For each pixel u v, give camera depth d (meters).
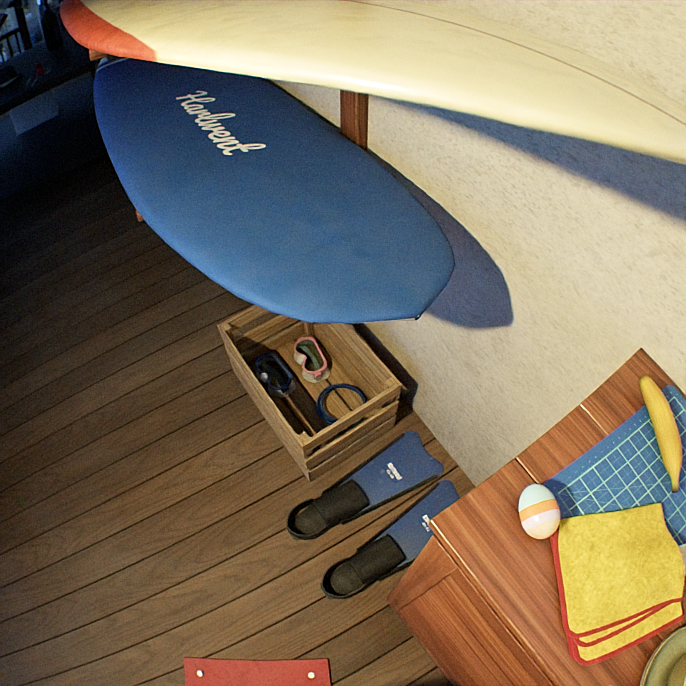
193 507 1.346
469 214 0.875
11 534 1.213
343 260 0.671
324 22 0.270
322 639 1.118
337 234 0.715
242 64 0.225
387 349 1.531
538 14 0.495
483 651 0.562
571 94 0.190
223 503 1.360
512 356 0.961
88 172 2.545
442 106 0.188
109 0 0.622
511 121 0.176
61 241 2.125
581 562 0.440
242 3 0.386
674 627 0.380
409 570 0.696
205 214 0.741
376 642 1.115
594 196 0.596
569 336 0.780
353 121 0.998
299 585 1.215
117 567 1.203
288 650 1.094
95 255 2.042
